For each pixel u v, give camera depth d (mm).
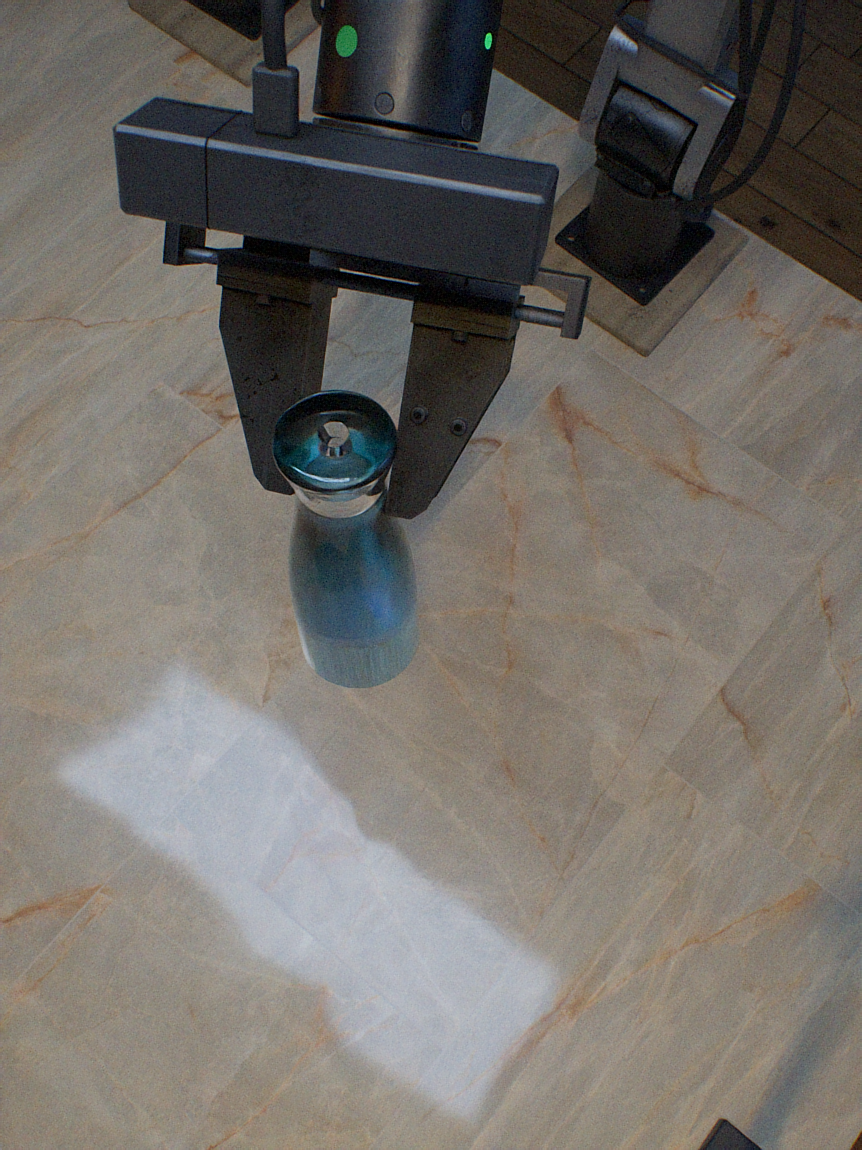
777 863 722
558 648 769
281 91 312
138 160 321
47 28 947
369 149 320
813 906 714
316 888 711
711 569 791
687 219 799
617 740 748
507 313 381
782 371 848
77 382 832
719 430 829
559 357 848
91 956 694
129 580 779
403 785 735
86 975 690
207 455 814
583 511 805
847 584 790
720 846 725
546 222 321
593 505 806
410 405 404
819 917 711
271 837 721
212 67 937
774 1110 672
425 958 698
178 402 828
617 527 801
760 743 749
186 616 771
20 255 869
